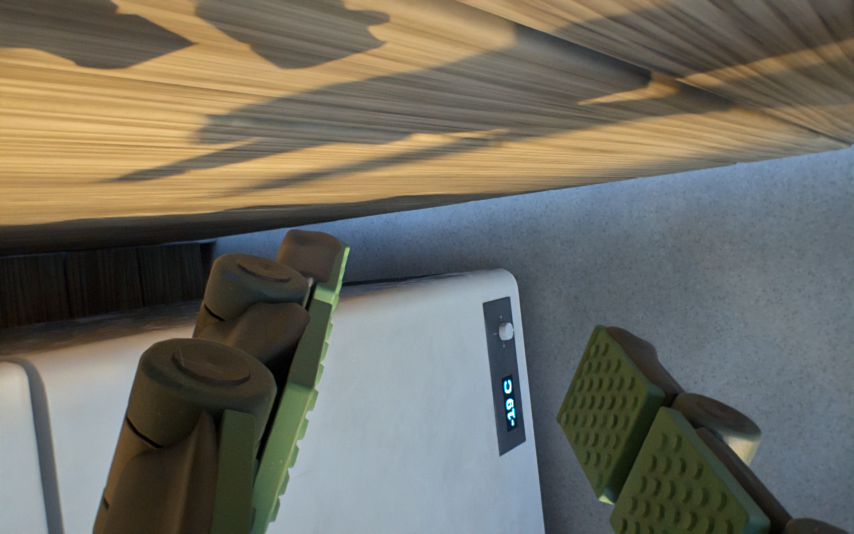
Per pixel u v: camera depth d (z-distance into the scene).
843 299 1.021
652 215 1.139
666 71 0.313
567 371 1.227
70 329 0.877
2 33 0.173
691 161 0.856
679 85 0.371
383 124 0.360
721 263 1.095
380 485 0.903
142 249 1.429
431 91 0.294
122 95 0.244
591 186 1.182
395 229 1.370
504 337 1.146
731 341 1.097
